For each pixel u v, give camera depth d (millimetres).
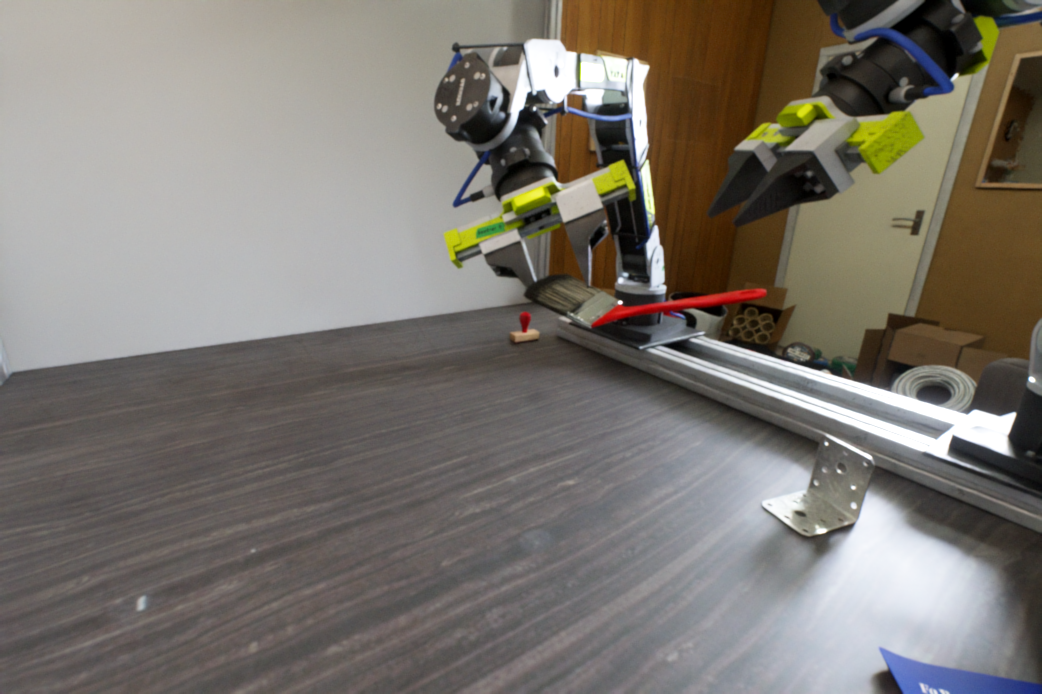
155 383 738
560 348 956
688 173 3451
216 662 319
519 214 455
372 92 950
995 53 2610
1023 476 479
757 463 574
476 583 389
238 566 398
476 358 887
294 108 882
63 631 337
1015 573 418
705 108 3368
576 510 481
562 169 2824
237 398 697
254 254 909
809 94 3376
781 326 3362
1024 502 475
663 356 810
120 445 568
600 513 477
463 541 434
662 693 309
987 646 349
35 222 730
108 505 466
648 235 799
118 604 360
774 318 3635
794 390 757
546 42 461
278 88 860
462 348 938
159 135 785
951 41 340
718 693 310
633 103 641
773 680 320
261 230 905
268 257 924
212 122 819
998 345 2777
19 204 715
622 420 669
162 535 430
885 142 308
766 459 584
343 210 979
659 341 865
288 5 836
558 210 460
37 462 530
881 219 3145
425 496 494
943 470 523
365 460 554
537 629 351
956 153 2788
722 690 312
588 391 760
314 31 868
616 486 521
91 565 395
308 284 978
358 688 306
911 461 551
